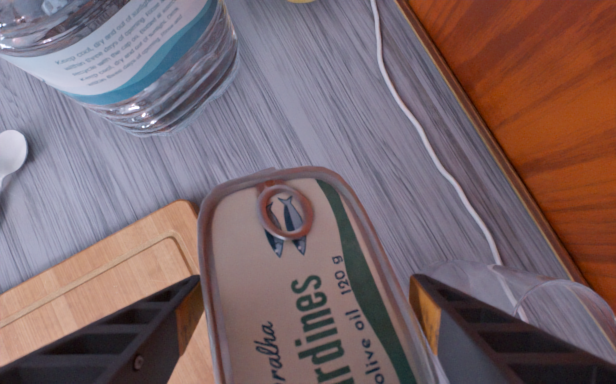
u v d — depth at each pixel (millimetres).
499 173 336
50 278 301
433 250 325
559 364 70
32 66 196
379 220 329
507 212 330
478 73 306
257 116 347
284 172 133
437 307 97
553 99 246
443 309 95
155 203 333
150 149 342
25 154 335
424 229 328
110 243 305
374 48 358
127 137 344
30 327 294
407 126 344
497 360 71
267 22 363
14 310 297
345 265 117
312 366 98
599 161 236
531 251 324
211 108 348
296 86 351
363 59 356
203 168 338
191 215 309
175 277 300
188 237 306
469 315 97
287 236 118
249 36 361
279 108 348
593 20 196
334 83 352
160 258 303
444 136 342
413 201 332
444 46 332
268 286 110
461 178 335
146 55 229
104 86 229
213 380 287
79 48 191
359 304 110
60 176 338
